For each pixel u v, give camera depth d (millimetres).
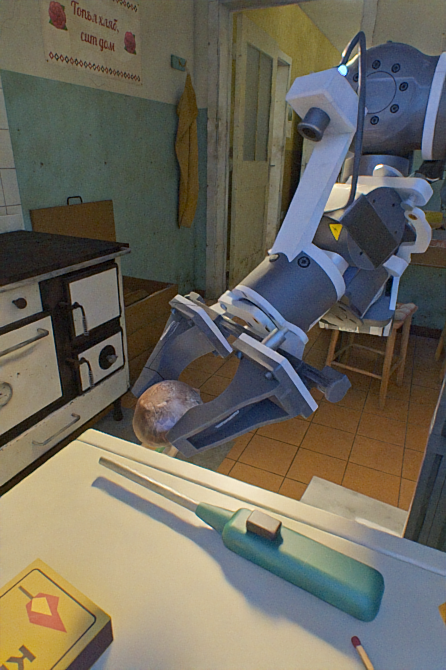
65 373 1488
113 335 1660
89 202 2235
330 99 239
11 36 1699
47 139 1948
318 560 262
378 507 849
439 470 535
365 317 414
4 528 304
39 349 1321
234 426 247
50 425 1452
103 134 2265
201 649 233
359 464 1675
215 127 2995
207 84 2929
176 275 3249
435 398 2147
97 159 2259
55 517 314
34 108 1856
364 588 245
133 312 2050
